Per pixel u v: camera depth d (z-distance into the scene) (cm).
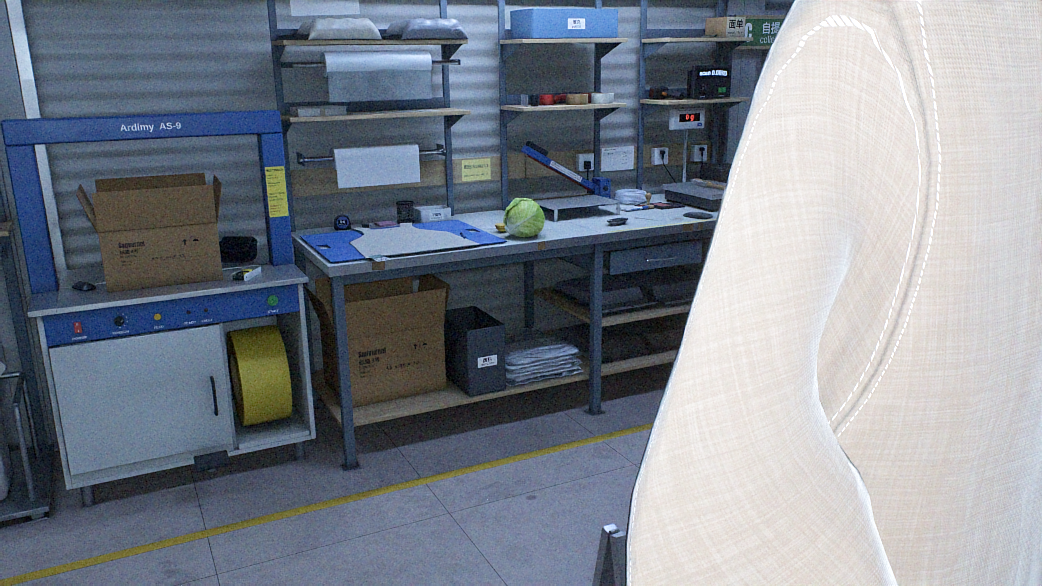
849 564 27.3
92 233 347.7
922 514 30.1
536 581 263.6
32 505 304.2
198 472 336.7
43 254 304.1
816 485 27.2
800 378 26.3
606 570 150.6
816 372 27.8
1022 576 34.0
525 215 345.1
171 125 312.4
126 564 276.2
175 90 347.5
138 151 347.1
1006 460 31.3
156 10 337.5
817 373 30.5
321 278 370.5
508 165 414.1
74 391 295.9
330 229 377.1
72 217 343.1
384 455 348.4
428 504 309.8
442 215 390.5
